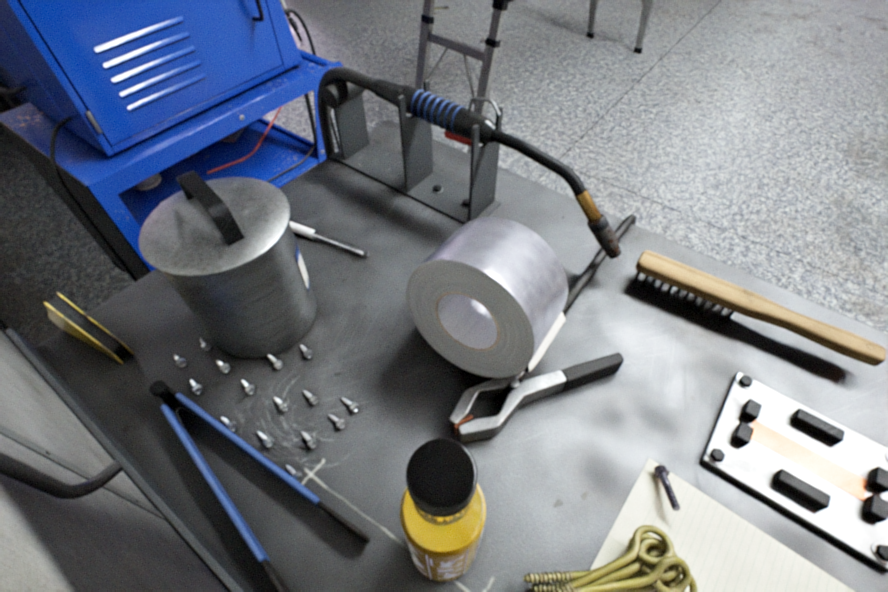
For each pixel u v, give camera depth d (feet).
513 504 1.407
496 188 2.369
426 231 2.168
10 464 1.837
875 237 6.202
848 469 1.445
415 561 1.180
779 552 1.321
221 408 1.605
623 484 1.444
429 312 1.571
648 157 7.347
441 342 1.634
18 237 6.195
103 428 1.494
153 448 1.515
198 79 3.686
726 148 7.512
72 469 2.781
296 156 4.997
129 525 2.809
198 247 1.376
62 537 1.911
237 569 1.296
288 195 2.334
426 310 1.573
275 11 3.956
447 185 2.364
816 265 5.875
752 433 1.481
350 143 2.472
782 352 1.749
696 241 6.147
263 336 1.640
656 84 8.859
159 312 1.868
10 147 7.540
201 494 1.424
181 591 2.561
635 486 1.439
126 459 1.368
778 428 1.531
